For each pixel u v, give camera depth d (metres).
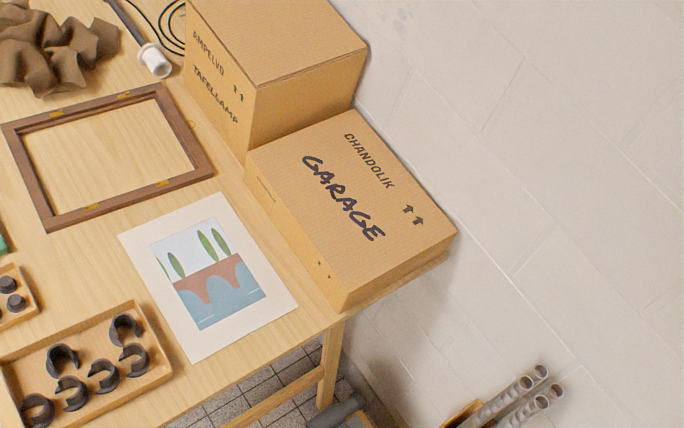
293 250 1.104
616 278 0.891
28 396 0.857
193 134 1.199
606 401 1.002
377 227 1.073
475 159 1.027
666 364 0.880
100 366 0.917
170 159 1.159
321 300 1.068
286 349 1.010
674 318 0.840
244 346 0.999
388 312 1.454
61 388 0.897
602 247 0.890
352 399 1.311
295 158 1.117
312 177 1.102
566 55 0.817
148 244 1.057
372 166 1.142
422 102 1.077
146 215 1.088
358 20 1.130
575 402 1.061
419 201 1.121
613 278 0.898
